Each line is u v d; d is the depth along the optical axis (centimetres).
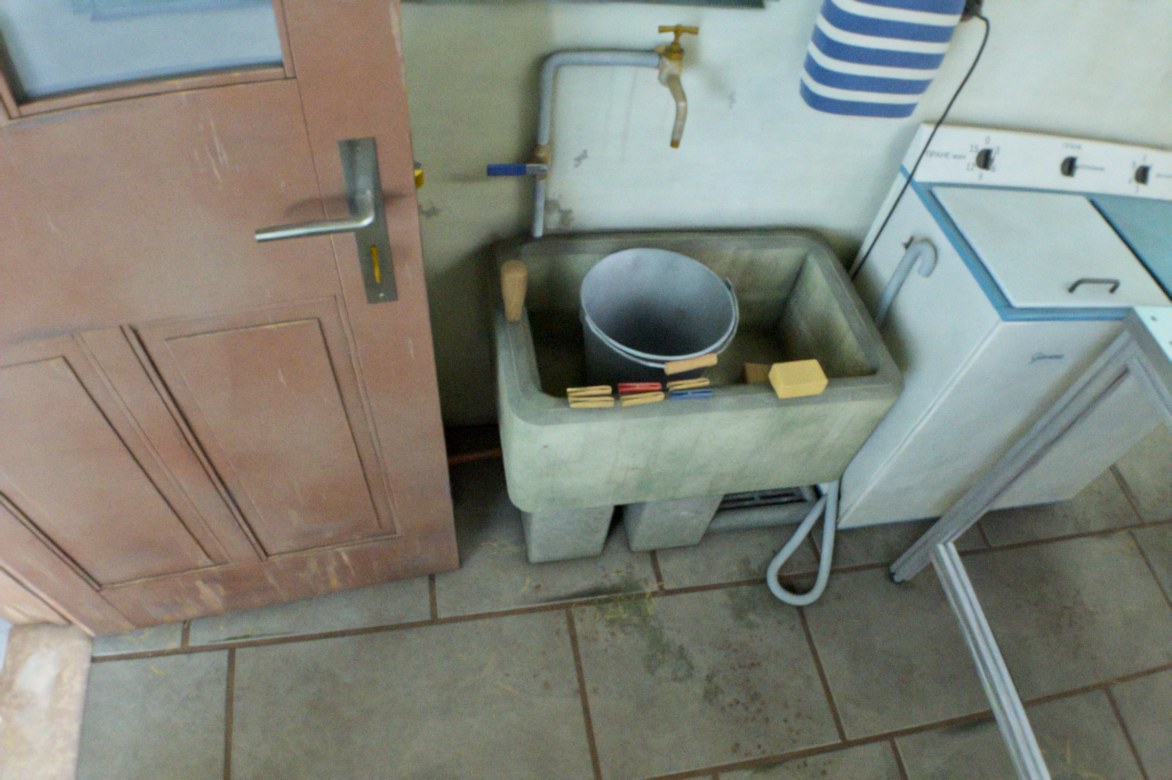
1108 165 133.4
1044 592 175.2
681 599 164.4
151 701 139.3
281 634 150.2
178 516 117.6
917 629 166.3
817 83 106.1
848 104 108.3
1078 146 130.1
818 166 133.6
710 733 148.4
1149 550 186.4
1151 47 116.7
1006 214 124.2
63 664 139.6
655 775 142.8
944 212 123.7
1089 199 134.5
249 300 83.9
